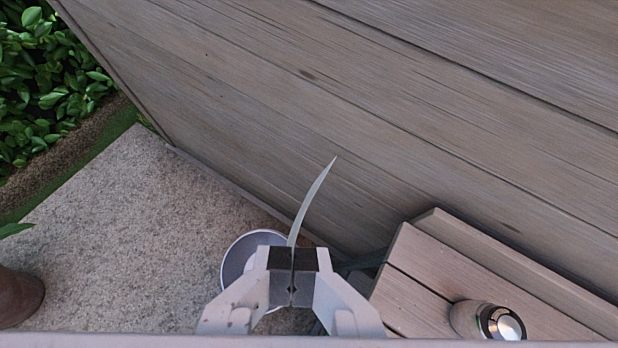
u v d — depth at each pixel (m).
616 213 0.279
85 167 1.355
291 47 0.352
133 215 1.257
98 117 1.506
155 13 0.473
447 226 0.422
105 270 1.142
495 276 0.451
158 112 1.046
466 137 0.309
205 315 0.067
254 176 0.996
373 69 0.306
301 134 0.530
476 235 0.405
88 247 1.180
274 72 0.416
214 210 1.291
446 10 0.218
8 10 1.042
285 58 0.376
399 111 0.335
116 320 1.061
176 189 1.329
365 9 0.255
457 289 0.437
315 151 0.555
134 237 1.211
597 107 0.213
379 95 0.333
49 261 1.145
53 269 1.132
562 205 0.310
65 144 1.415
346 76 0.338
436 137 0.335
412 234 0.476
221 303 0.071
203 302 1.108
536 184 0.307
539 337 0.412
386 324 0.410
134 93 1.020
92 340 0.052
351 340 0.056
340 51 0.312
